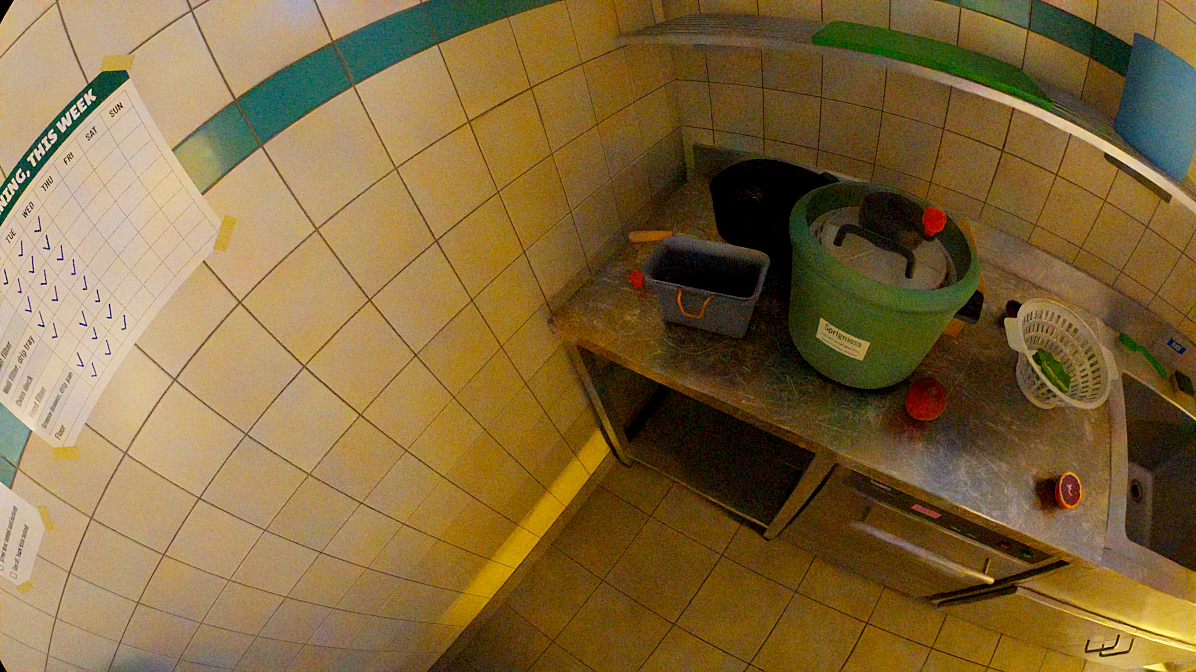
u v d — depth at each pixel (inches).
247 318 16.68
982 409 21.99
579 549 55.50
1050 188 20.77
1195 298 10.80
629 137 37.00
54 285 6.34
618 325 33.61
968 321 18.32
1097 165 15.60
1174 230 11.01
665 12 32.47
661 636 45.41
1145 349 17.10
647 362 30.79
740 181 38.59
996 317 26.07
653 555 53.11
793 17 26.27
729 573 49.28
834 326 21.98
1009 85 12.61
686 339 31.42
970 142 24.23
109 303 9.44
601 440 57.13
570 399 46.53
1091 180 16.86
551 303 37.71
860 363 22.67
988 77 13.31
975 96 21.02
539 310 36.75
